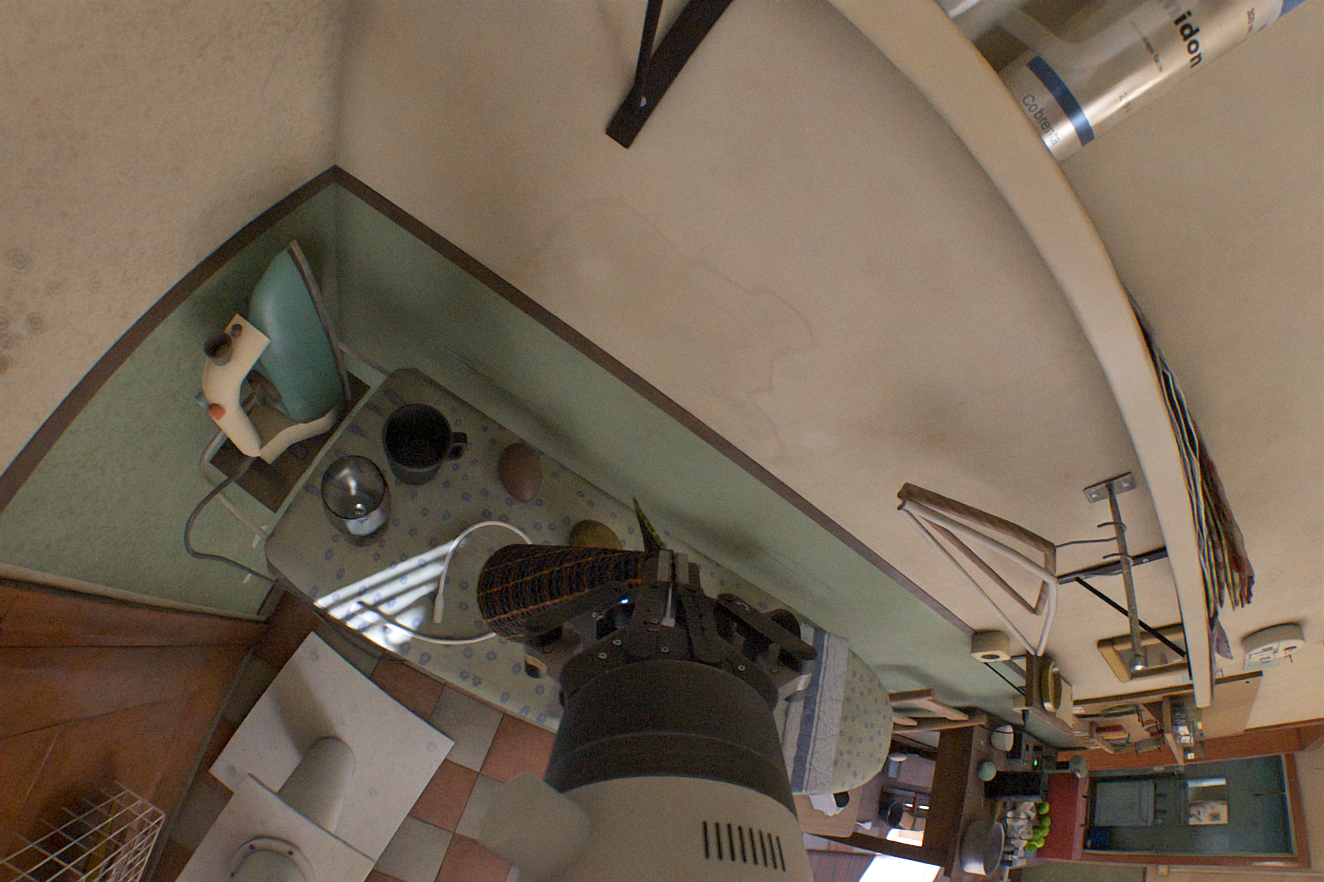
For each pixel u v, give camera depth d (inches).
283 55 8.63
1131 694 32.75
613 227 14.93
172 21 4.72
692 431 22.51
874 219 11.89
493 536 22.41
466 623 20.16
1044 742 58.49
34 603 7.02
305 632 38.72
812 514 24.86
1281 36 3.32
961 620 29.77
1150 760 63.86
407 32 10.22
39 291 5.12
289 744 33.08
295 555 16.66
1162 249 8.50
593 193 14.04
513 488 22.32
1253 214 6.25
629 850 2.87
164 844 20.88
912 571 26.44
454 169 14.43
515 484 22.22
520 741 47.51
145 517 13.35
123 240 7.17
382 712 40.06
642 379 20.69
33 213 4.15
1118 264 9.54
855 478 21.37
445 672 18.93
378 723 39.37
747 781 3.74
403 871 34.19
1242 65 4.23
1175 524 6.51
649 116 11.36
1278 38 3.38
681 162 12.39
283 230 14.64
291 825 15.35
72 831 9.73
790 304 15.26
